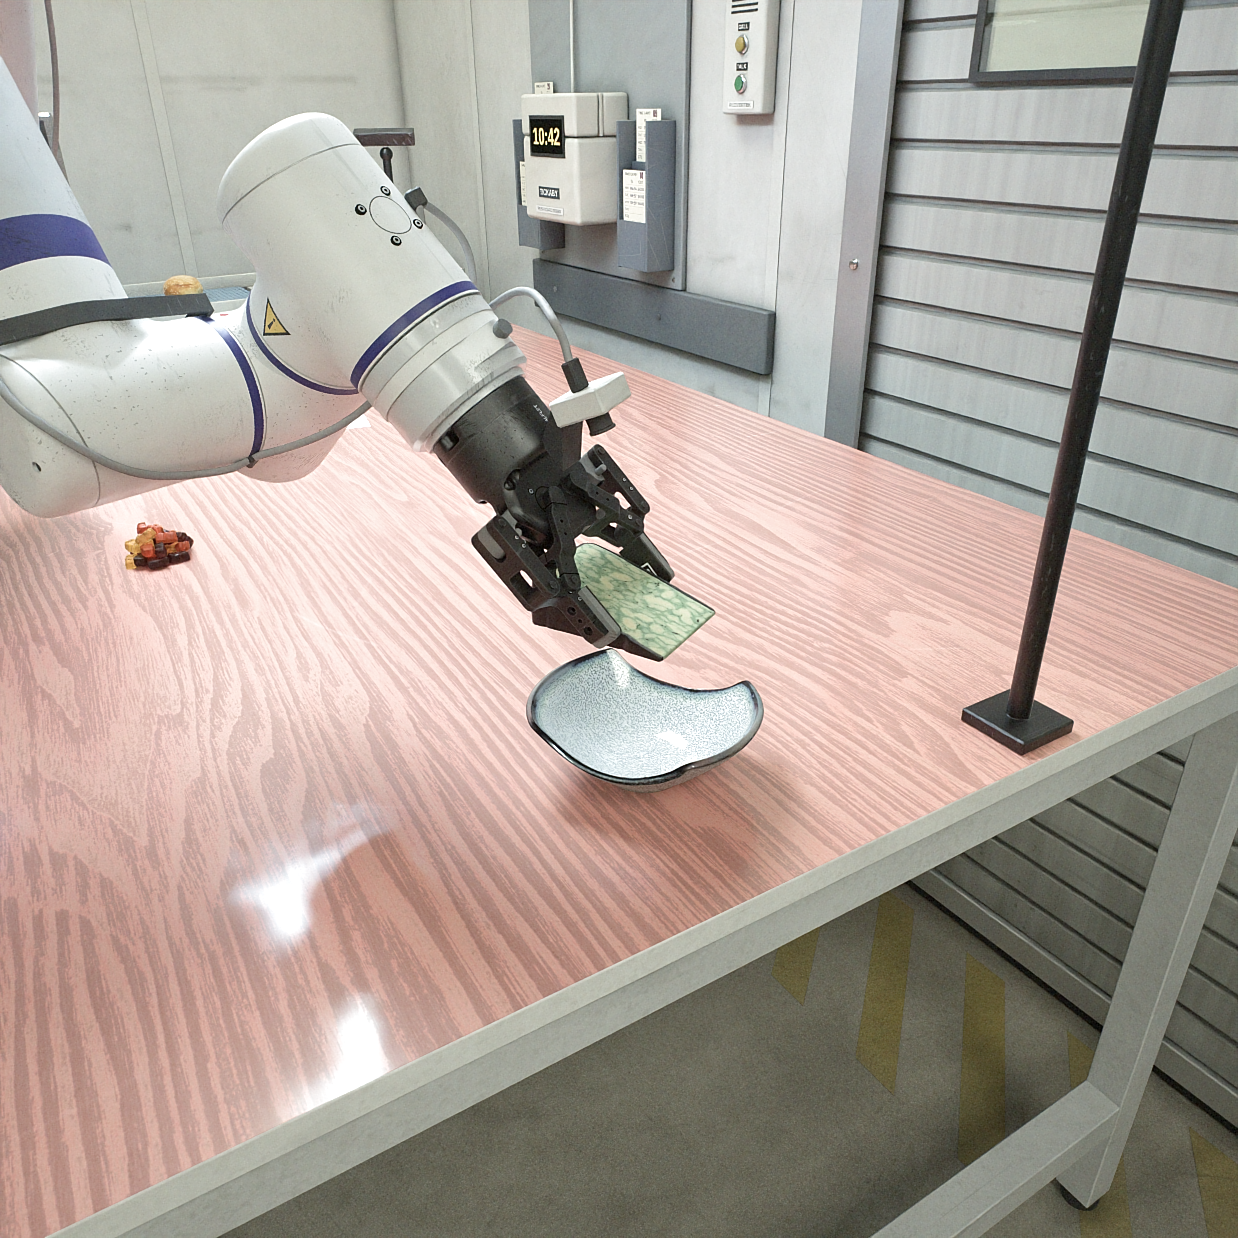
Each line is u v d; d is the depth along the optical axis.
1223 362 1.179
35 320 0.562
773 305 1.868
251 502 1.253
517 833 0.678
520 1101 1.493
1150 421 1.262
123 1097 0.501
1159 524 1.287
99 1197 0.455
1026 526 1.149
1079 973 1.601
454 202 2.884
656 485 1.289
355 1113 0.511
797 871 0.641
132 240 2.757
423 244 0.596
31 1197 0.455
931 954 1.738
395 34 2.918
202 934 0.599
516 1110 1.479
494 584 1.030
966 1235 1.108
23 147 0.585
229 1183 0.497
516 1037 0.554
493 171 2.642
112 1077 0.511
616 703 0.771
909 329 1.545
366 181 0.588
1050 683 0.842
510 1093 1.505
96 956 0.584
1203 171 1.134
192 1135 0.482
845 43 1.575
